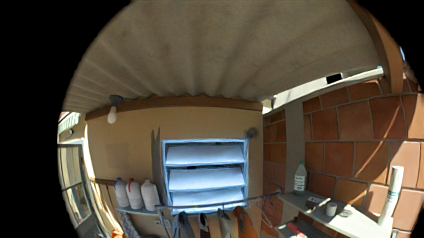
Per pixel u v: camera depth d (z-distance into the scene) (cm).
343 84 38.6
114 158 67.5
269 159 115.6
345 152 44.0
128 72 33.9
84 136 38.8
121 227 58.4
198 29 22.4
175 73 54.6
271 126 110.1
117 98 28.4
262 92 100.4
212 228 108.7
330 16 8.4
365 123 31.7
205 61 48.7
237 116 116.5
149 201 69.2
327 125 53.8
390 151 19.5
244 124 119.6
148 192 69.6
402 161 12.5
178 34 22.3
